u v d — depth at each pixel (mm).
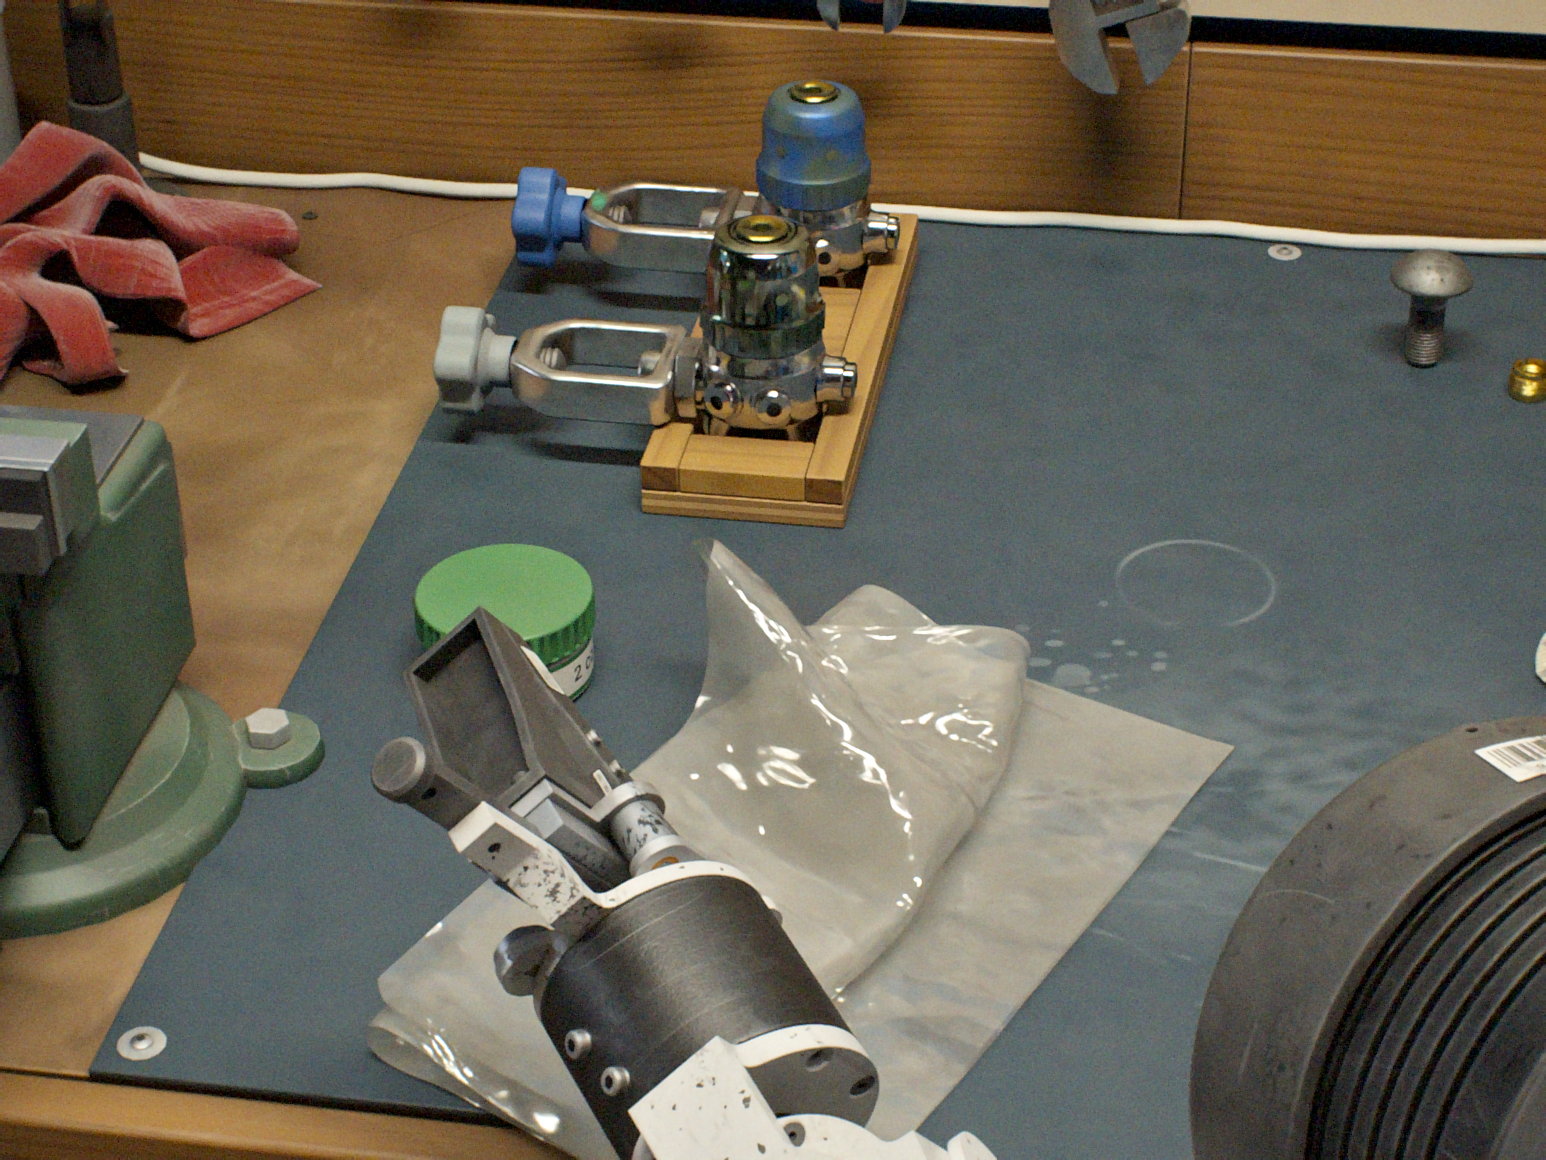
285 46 1278
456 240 1260
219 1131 811
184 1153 814
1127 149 1240
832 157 1144
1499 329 1178
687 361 1076
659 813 650
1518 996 385
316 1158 806
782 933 639
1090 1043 832
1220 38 1218
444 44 1265
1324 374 1149
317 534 1066
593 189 1292
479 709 700
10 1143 823
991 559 1041
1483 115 1206
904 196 1269
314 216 1279
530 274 1227
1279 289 1208
